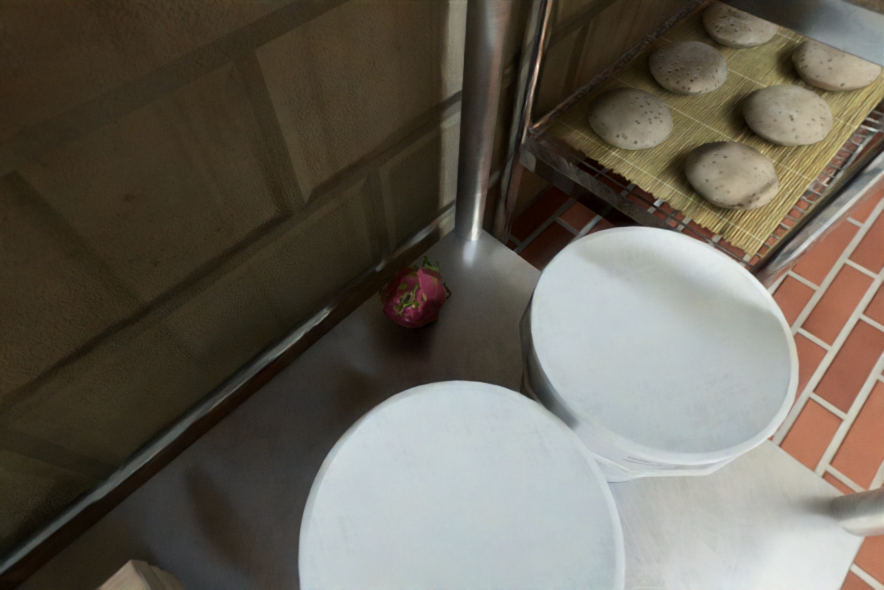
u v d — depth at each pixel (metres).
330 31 0.409
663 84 0.763
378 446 0.372
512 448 0.373
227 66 0.362
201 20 0.330
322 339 0.628
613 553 0.337
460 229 0.692
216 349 0.557
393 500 0.353
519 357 0.619
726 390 0.397
